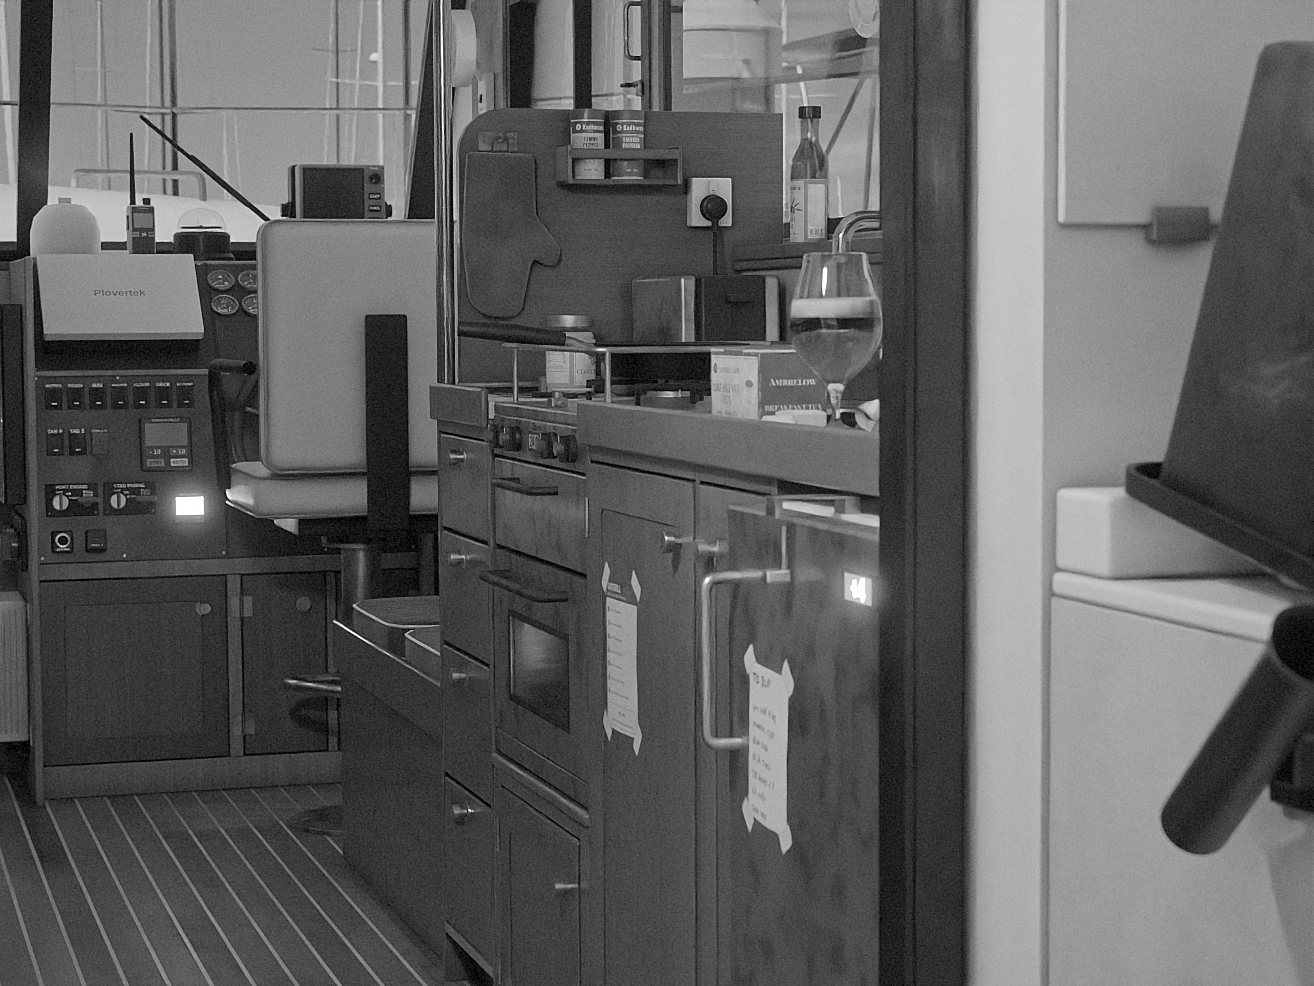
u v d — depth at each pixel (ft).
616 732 10.394
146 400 18.762
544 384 13.287
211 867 16.293
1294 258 5.464
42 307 18.692
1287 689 4.762
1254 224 5.622
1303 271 5.428
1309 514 5.347
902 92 6.499
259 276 16.529
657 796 9.892
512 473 11.919
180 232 20.120
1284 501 5.438
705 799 9.315
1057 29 6.160
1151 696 5.768
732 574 8.377
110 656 18.655
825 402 8.981
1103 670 5.984
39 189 20.638
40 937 14.492
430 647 14.196
